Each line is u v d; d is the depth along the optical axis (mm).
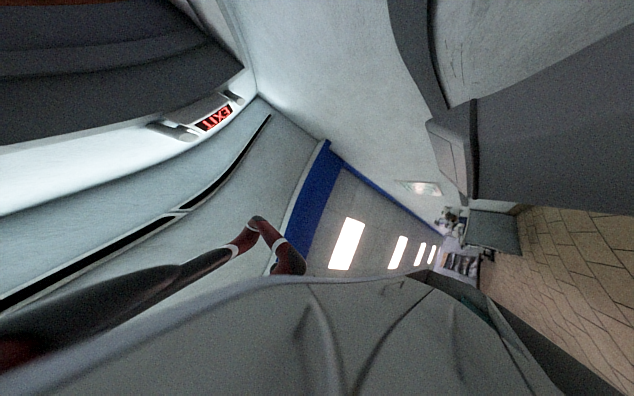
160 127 792
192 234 1103
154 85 753
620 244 903
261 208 1433
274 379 138
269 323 164
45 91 682
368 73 763
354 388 149
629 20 483
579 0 455
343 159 2357
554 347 634
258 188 1402
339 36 608
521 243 1637
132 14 763
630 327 967
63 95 689
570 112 284
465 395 204
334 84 926
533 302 1603
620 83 289
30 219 927
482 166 419
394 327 221
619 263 919
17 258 934
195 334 156
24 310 298
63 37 703
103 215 974
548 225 1241
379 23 527
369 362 169
